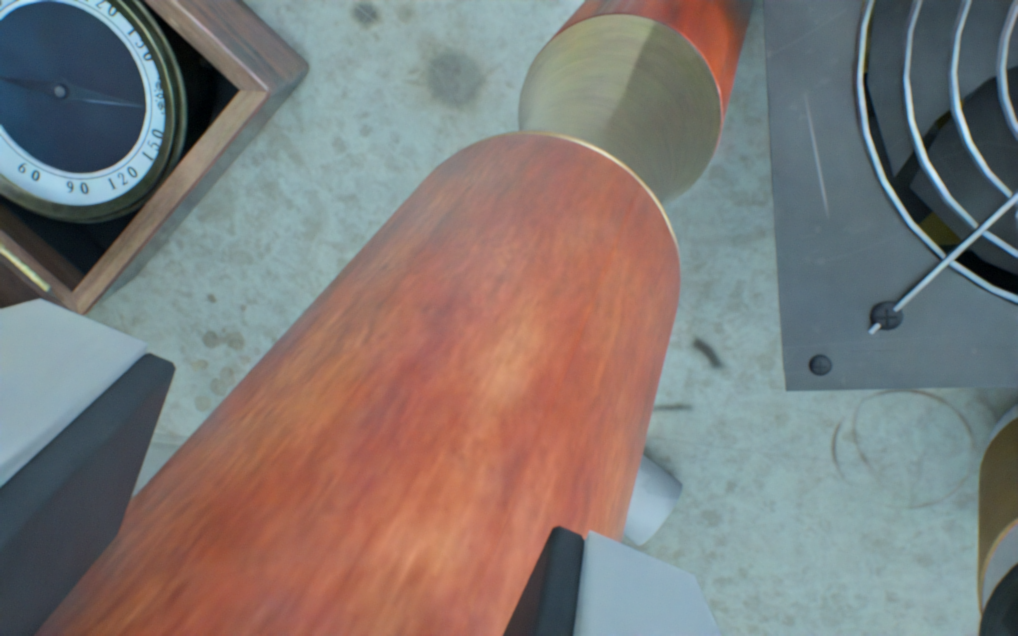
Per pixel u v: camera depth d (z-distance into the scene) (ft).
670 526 1.416
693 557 1.424
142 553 0.271
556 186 0.497
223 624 0.245
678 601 0.238
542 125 0.641
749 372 1.332
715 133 0.806
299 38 1.305
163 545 0.272
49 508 0.203
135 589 0.257
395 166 1.332
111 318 1.470
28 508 0.195
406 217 0.476
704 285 1.309
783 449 1.355
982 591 1.097
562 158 0.527
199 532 0.274
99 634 0.245
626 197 0.526
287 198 1.371
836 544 1.382
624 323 0.446
